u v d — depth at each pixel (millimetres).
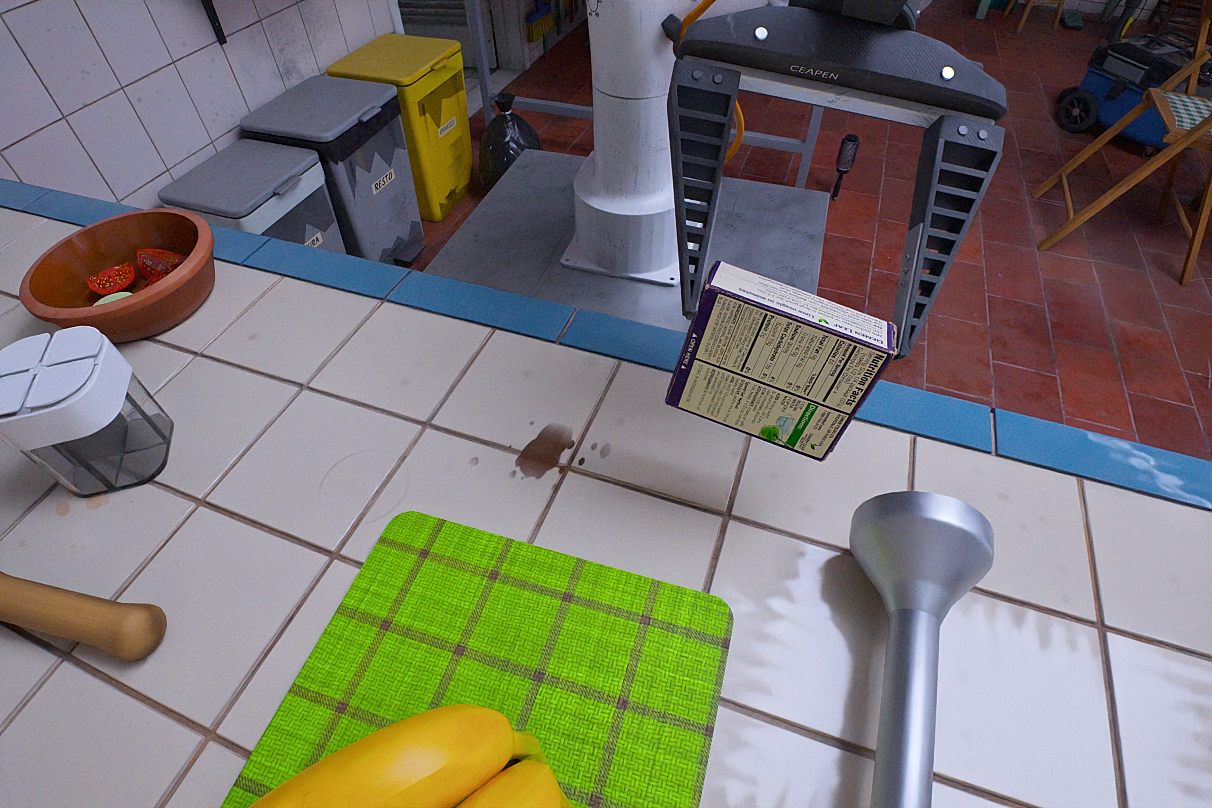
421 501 359
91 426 323
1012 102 2744
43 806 256
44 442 319
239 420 401
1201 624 301
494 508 355
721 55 269
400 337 451
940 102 269
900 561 278
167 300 438
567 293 617
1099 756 264
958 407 399
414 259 1990
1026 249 1990
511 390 415
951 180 275
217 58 1516
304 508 356
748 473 368
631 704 281
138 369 434
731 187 746
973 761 265
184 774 267
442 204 2104
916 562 274
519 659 296
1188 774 257
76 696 287
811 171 2328
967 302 1814
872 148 2447
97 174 1323
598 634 303
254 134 1579
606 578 323
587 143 2496
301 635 307
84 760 268
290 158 1510
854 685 288
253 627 310
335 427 396
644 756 267
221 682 292
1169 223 2093
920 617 266
